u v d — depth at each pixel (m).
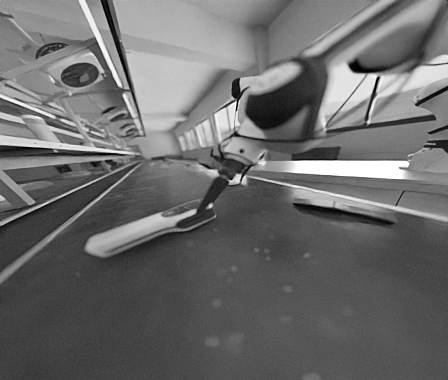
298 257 0.185
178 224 0.252
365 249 0.186
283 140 0.211
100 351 0.115
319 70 0.135
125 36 1.681
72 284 0.183
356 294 0.135
